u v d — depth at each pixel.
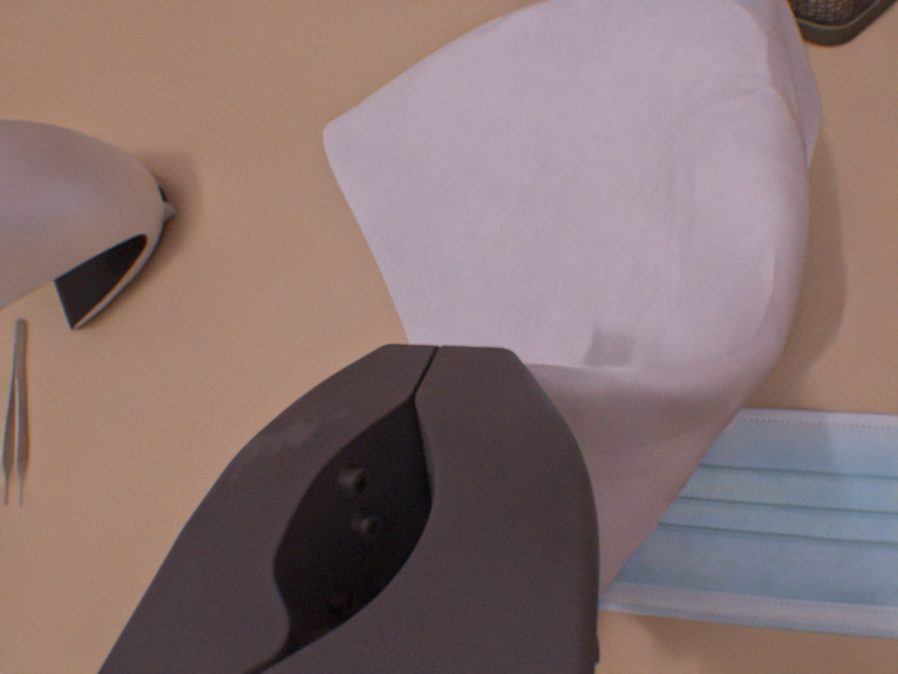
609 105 0.254
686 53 0.226
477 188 0.305
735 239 0.189
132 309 0.402
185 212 0.397
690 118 0.218
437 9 0.359
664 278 0.227
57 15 0.448
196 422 0.382
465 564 0.093
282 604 0.091
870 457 0.275
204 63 0.403
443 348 0.150
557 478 0.105
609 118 0.254
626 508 0.222
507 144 0.293
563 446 0.112
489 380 0.135
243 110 0.391
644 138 0.238
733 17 0.226
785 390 0.293
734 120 0.205
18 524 0.418
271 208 0.379
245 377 0.375
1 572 0.420
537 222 0.289
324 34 0.379
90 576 0.397
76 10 0.442
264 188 0.381
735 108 0.207
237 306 0.380
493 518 0.099
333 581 0.120
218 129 0.395
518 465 0.109
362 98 0.368
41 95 0.444
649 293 0.235
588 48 0.263
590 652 0.081
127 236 0.360
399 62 0.363
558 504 0.100
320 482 0.112
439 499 0.104
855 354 0.285
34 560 0.411
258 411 0.370
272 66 0.387
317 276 0.366
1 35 0.465
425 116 0.308
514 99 0.287
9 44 0.461
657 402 0.167
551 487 0.104
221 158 0.392
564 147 0.275
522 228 0.295
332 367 0.359
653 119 0.234
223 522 0.103
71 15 0.443
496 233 0.303
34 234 0.310
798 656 0.281
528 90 0.283
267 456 0.116
